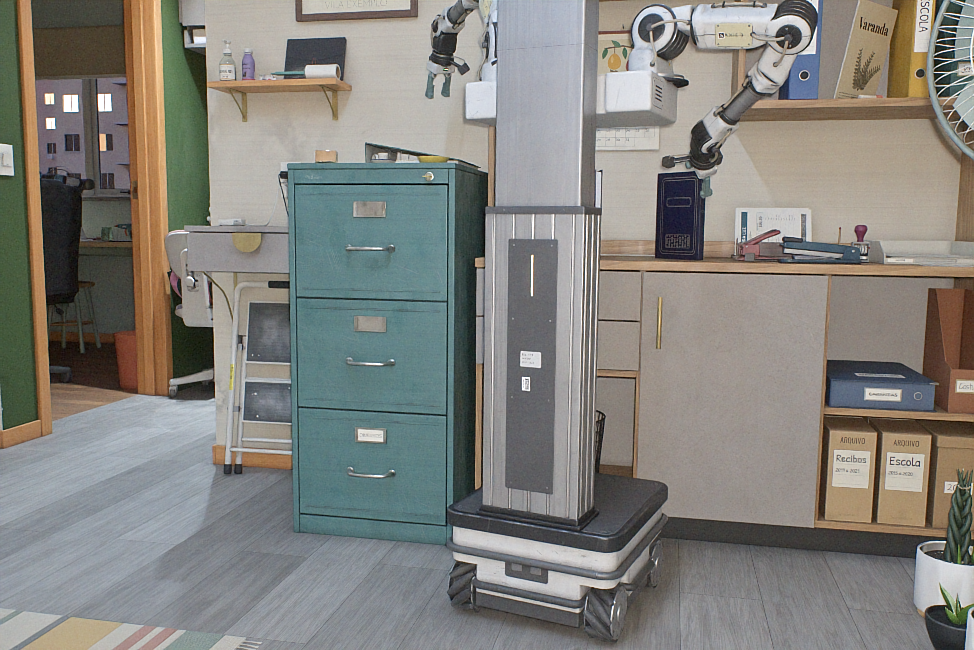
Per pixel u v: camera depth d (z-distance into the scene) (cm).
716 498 232.7
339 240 231.8
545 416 178.3
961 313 240.6
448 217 224.9
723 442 230.7
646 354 232.3
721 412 229.9
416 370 231.4
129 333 468.2
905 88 230.5
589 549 175.2
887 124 255.3
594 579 176.8
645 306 230.9
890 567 223.8
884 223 258.6
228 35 294.8
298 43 288.2
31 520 252.0
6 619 188.1
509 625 188.7
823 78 256.8
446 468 233.3
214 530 245.4
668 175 246.4
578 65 169.4
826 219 261.8
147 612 193.1
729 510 232.4
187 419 385.0
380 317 231.8
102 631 183.0
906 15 232.4
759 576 217.1
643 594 205.6
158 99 421.2
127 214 614.8
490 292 181.1
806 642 182.5
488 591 188.0
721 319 227.2
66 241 456.7
